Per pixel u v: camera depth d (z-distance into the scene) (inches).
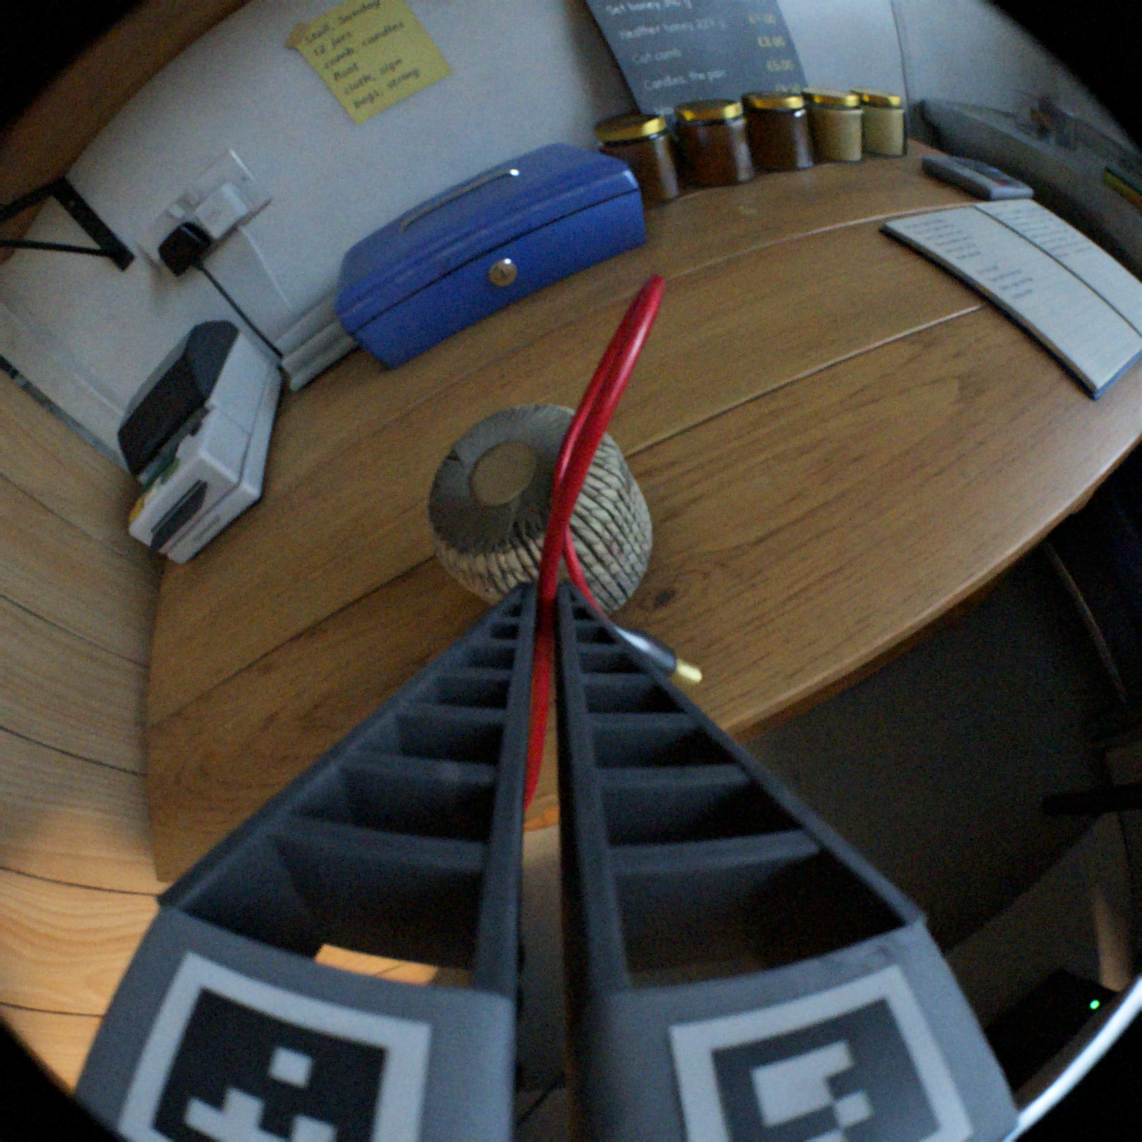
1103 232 6.50
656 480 8.77
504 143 14.14
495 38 9.61
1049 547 23.11
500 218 10.65
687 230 12.46
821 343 8.83
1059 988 7.96
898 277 8.93
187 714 11.09
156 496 11.49
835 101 9.73
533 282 12.81
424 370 13.28
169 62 4.47
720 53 10.36
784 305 9.67
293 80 8.44
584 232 11.68
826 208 11.14
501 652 2.79
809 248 10.39
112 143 5.98
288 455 14.35
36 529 11.81
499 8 8.29
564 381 10.82
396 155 13.21
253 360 15.21
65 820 8.92
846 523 7.13
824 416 8.09
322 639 10.07
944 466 6.79
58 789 9.27
